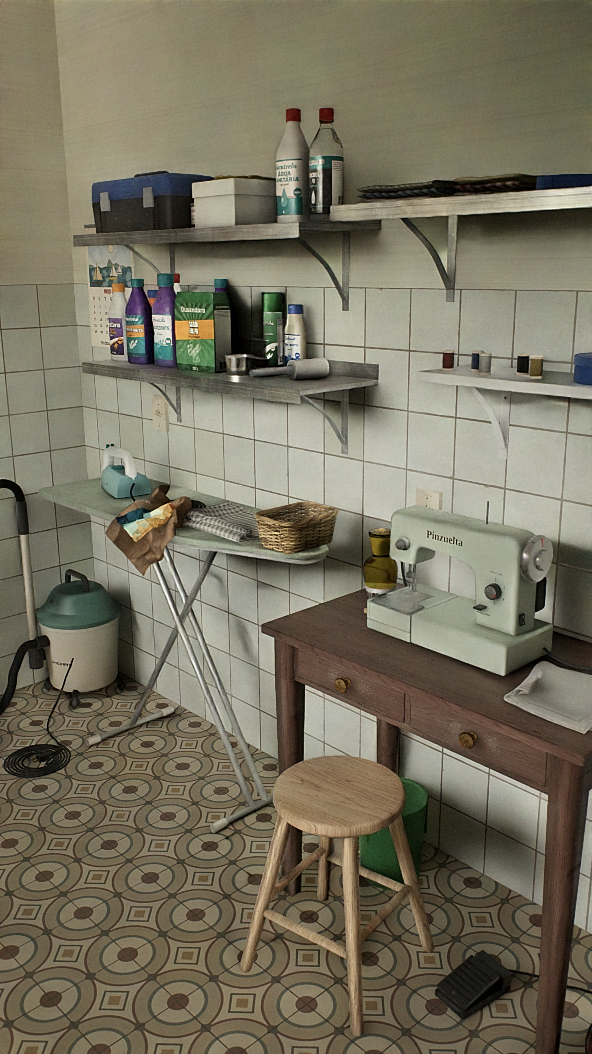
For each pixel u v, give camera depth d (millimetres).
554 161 1906
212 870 2469
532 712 1728
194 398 2966
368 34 2189
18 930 2251
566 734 1658
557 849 1696
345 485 2538
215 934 2232
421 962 2136
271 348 2547
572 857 1692
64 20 3091
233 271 2710
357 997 1927
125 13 2846
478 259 2086
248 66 2501
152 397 3118
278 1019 1978
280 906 2327
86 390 3448
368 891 2380
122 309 2848
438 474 2290
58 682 3394
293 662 2177
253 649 2996
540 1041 1829
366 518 2503
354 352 2417
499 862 2392
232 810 2740
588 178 1621
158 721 3281
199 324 2548
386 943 2197
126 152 2981
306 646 2072
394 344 2312
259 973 2108
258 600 2926
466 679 1881
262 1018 1981
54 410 3416
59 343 3377
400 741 2575
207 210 2331
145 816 2714
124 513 2595
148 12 2764
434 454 2287
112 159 3045
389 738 2507
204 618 3168
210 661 2824
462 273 2125
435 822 2536
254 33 2461
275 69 2430
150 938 2221
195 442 3009
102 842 2593
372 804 1968
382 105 2199
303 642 2078
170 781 2898
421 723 1907
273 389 2260
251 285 2664
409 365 2290
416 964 2130
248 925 2261
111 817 2711
